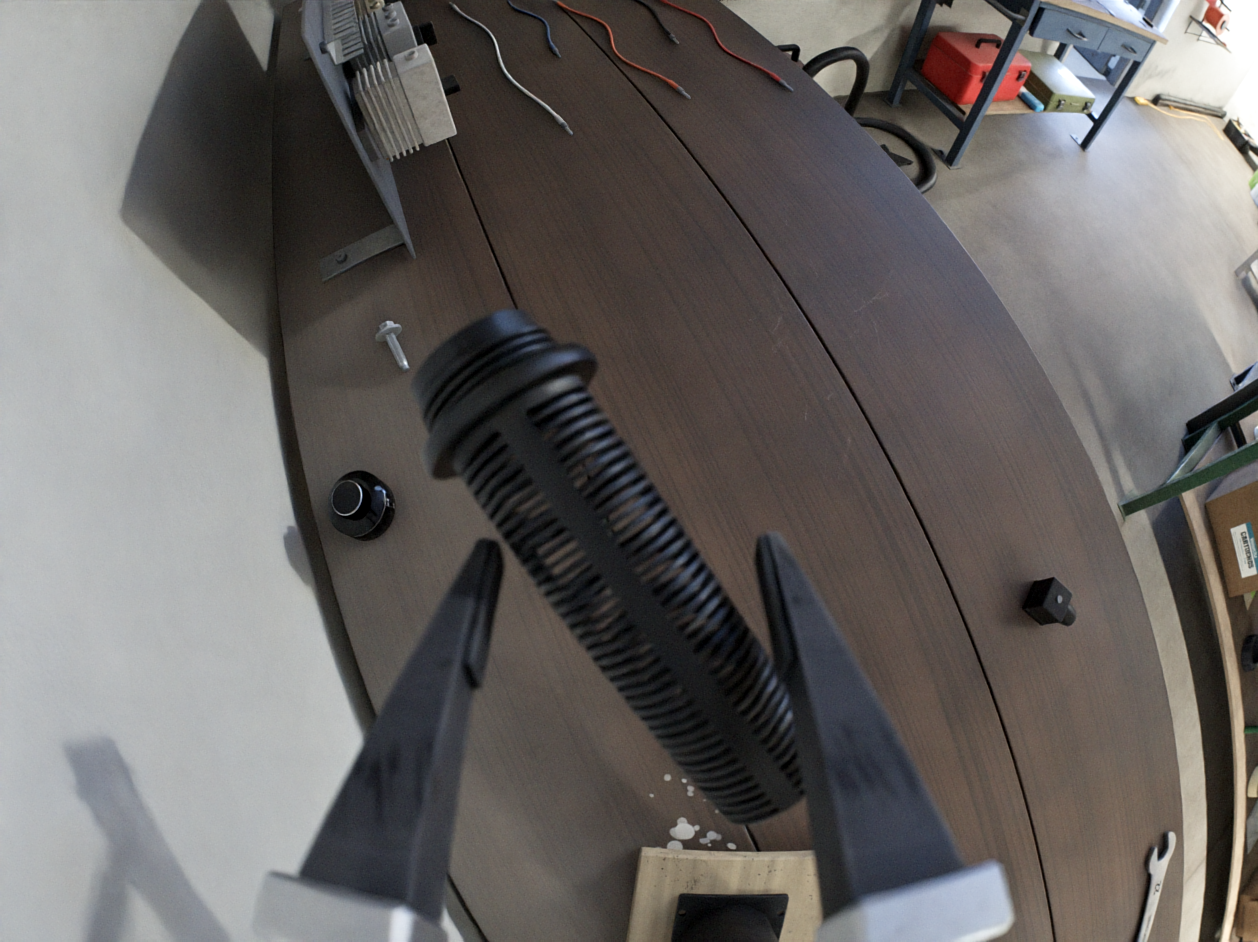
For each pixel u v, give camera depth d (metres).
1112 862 0.292
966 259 0.474
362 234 0.498
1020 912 0.294
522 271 0.475
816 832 0.073
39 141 0.148
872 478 0.414
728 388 0.438
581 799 0.354
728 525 0.408
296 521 0.424
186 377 0.315
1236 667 0.848
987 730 0.352
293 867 0.215
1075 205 1.572
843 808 0.066
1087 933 0.267
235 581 0.302
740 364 0.443
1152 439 1.288
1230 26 0.984
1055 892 0.294
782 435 0.426
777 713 0.104
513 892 0.332
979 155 1.624
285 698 0.301
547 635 0.389
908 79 1.525
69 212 0.189
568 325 0.457
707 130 0.524
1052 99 1.383
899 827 0.062
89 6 0.159
